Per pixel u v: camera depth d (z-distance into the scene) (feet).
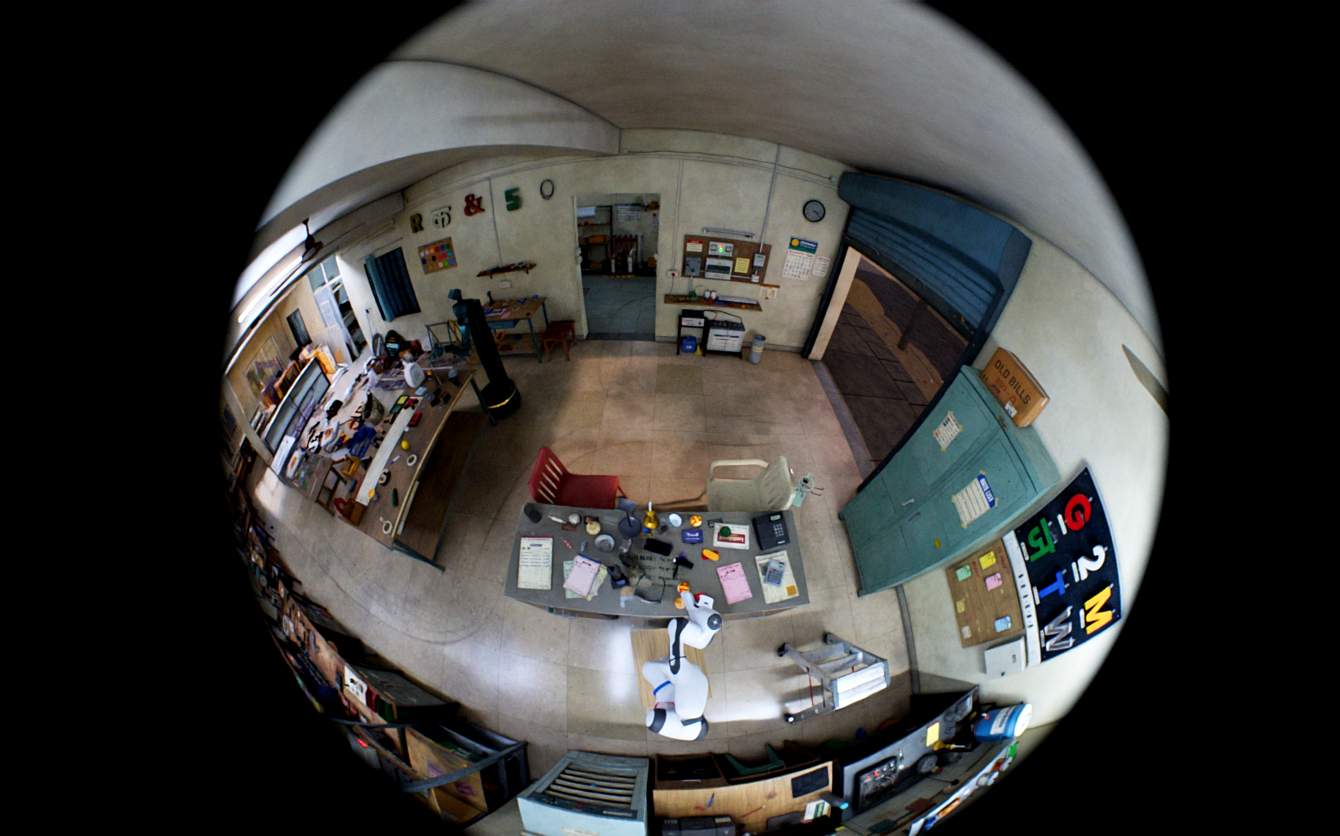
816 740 3.870
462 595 5.642
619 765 2.938
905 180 5.877
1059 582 1.571
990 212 3.253
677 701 2.161
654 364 13.201
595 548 4.923
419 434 6.146
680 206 9.655
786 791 1.872
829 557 7.776
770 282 12.237
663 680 2.806
